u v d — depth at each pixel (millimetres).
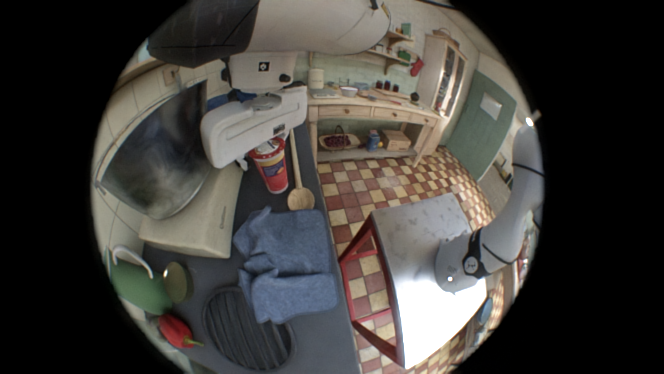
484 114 928
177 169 139
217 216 203
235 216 272
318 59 1008
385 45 856
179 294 120
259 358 93
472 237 155
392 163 1687
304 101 230
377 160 1712
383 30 53
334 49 75
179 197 160
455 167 1745
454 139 1850
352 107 936
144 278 72
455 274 162
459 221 300
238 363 67
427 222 311
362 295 801
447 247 228
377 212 338
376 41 66
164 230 151
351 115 994
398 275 236
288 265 212
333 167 1610
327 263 218
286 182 309
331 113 959
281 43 51
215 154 146
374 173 1562
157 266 152
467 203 1257
